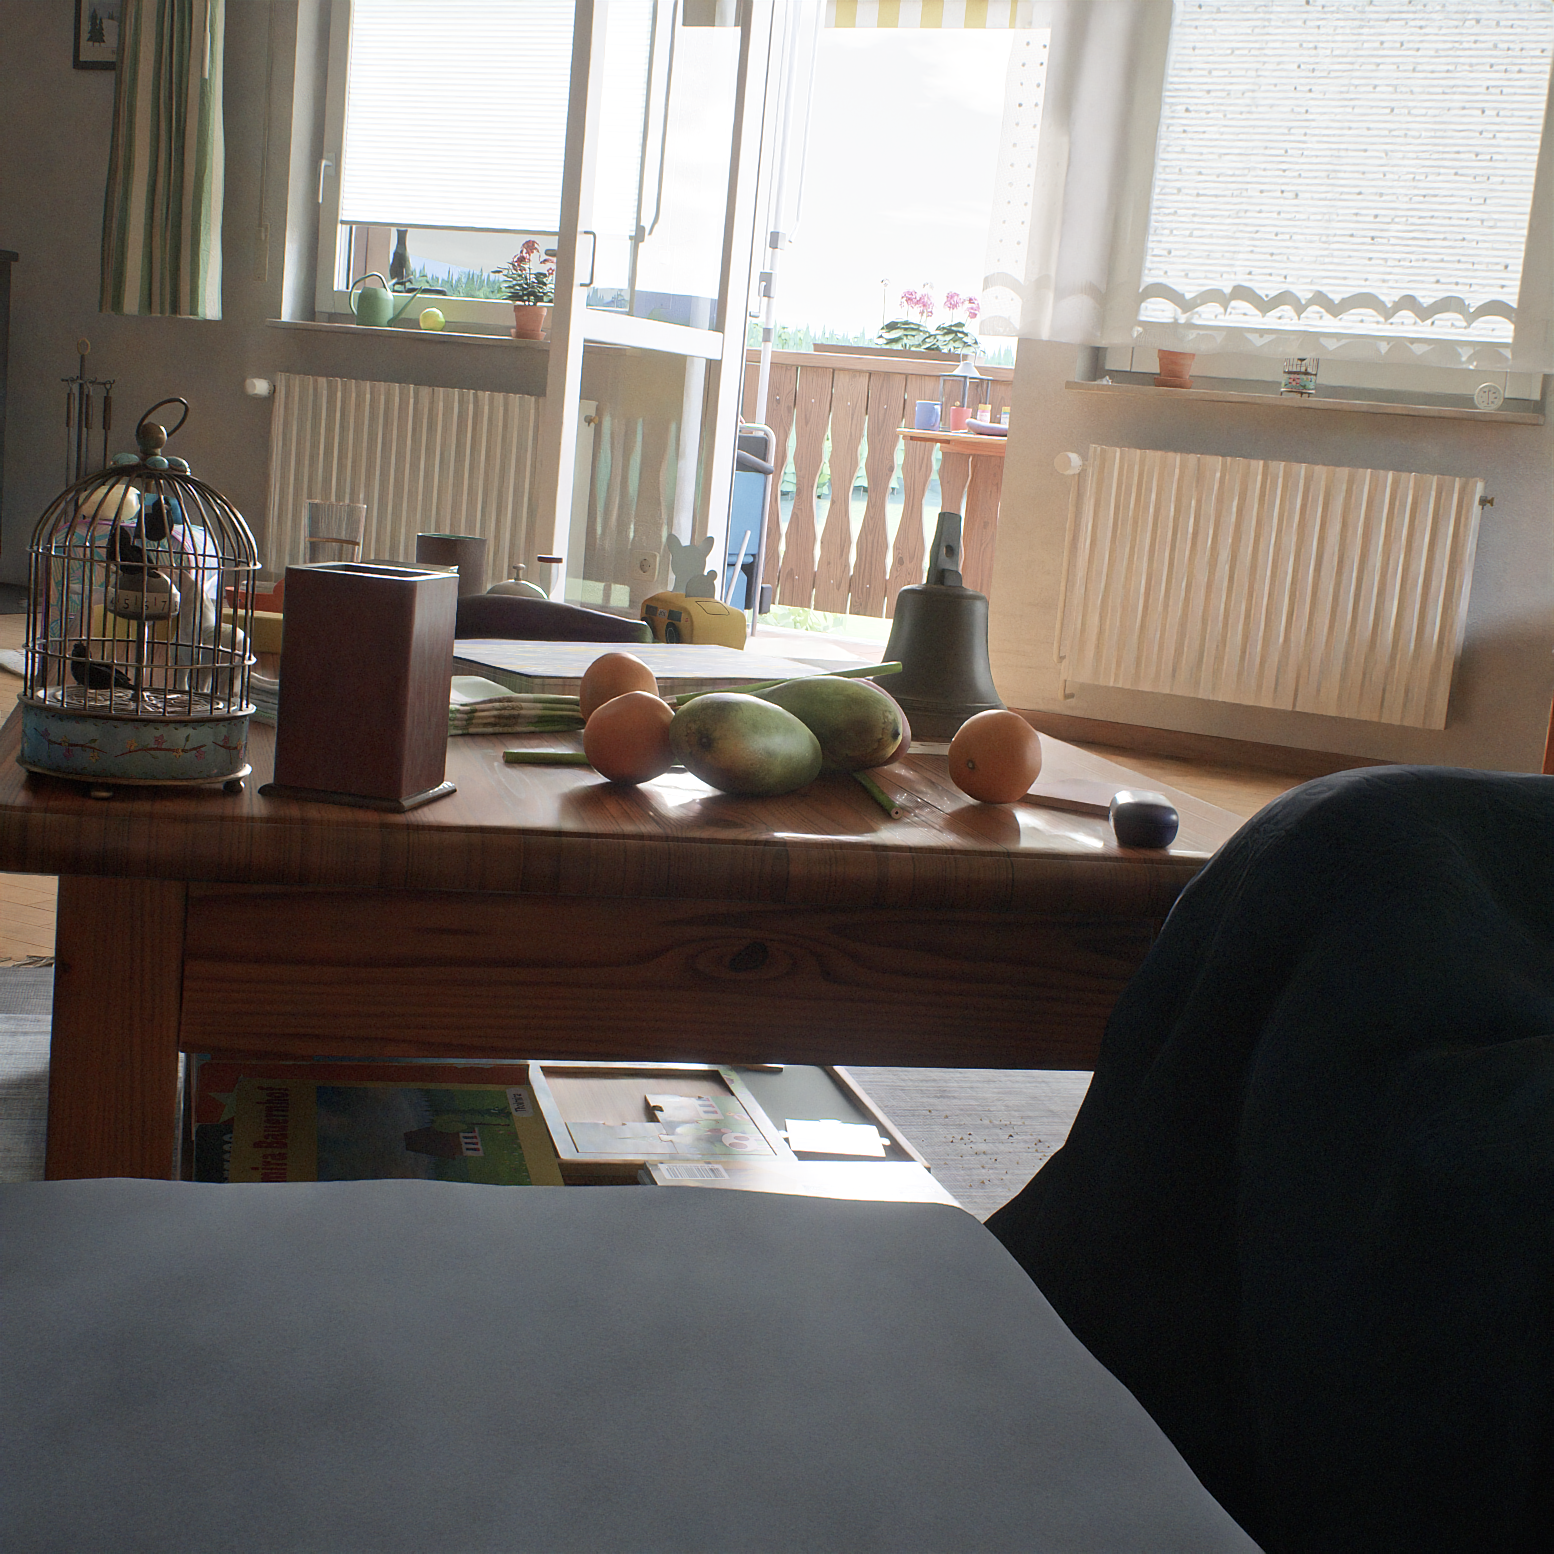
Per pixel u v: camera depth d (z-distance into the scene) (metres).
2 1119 1.994
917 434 7.219
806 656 2.287
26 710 1.174
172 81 6.334
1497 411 5.176
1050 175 5.236
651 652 1.916
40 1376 0.584
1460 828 1.072
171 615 1.191
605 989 1.258
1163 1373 1.087
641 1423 0.584
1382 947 1.014
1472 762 5.128
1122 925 1.328
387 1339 0.623
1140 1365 1.096
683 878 1.199
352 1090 1.515
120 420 6.774
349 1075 1.632
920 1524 0.544
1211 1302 1.072
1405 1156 0.930
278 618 1.868
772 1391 0.613
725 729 1.306
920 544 7.695
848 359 7.740
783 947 1.279
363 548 6.272
